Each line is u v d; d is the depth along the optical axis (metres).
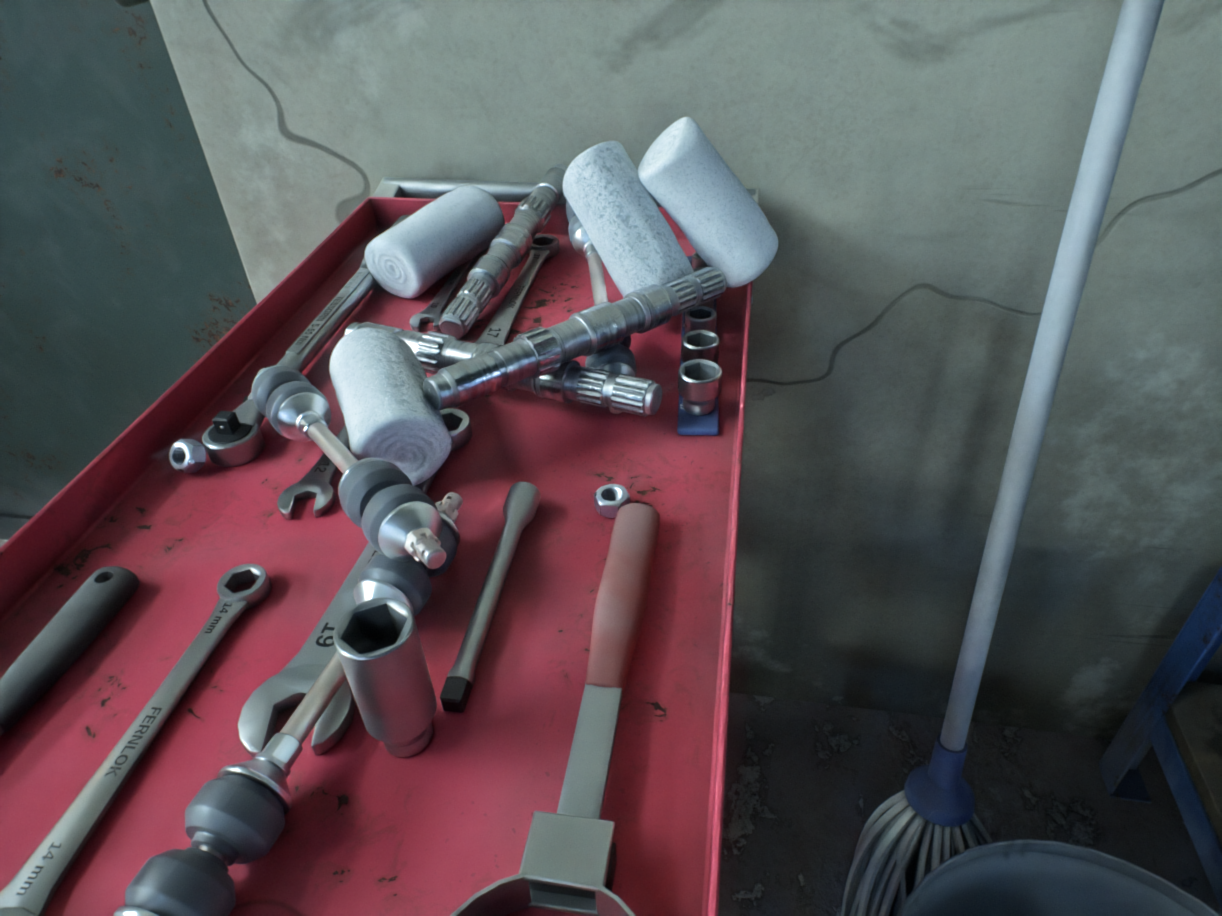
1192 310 0.767
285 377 0.489
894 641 1.109
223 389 0.561
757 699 1.228
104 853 0.315
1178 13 0.629
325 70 0.751
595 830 0.292
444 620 0.398
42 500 1.458
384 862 0.308
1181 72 0.652
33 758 0.347
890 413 0.885
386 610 0.316
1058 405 0.848
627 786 0.328
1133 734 1.050
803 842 1.061
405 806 0.325
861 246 0.775
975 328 0.809
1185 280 0.751
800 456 0.939
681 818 0.318
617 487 0.455
